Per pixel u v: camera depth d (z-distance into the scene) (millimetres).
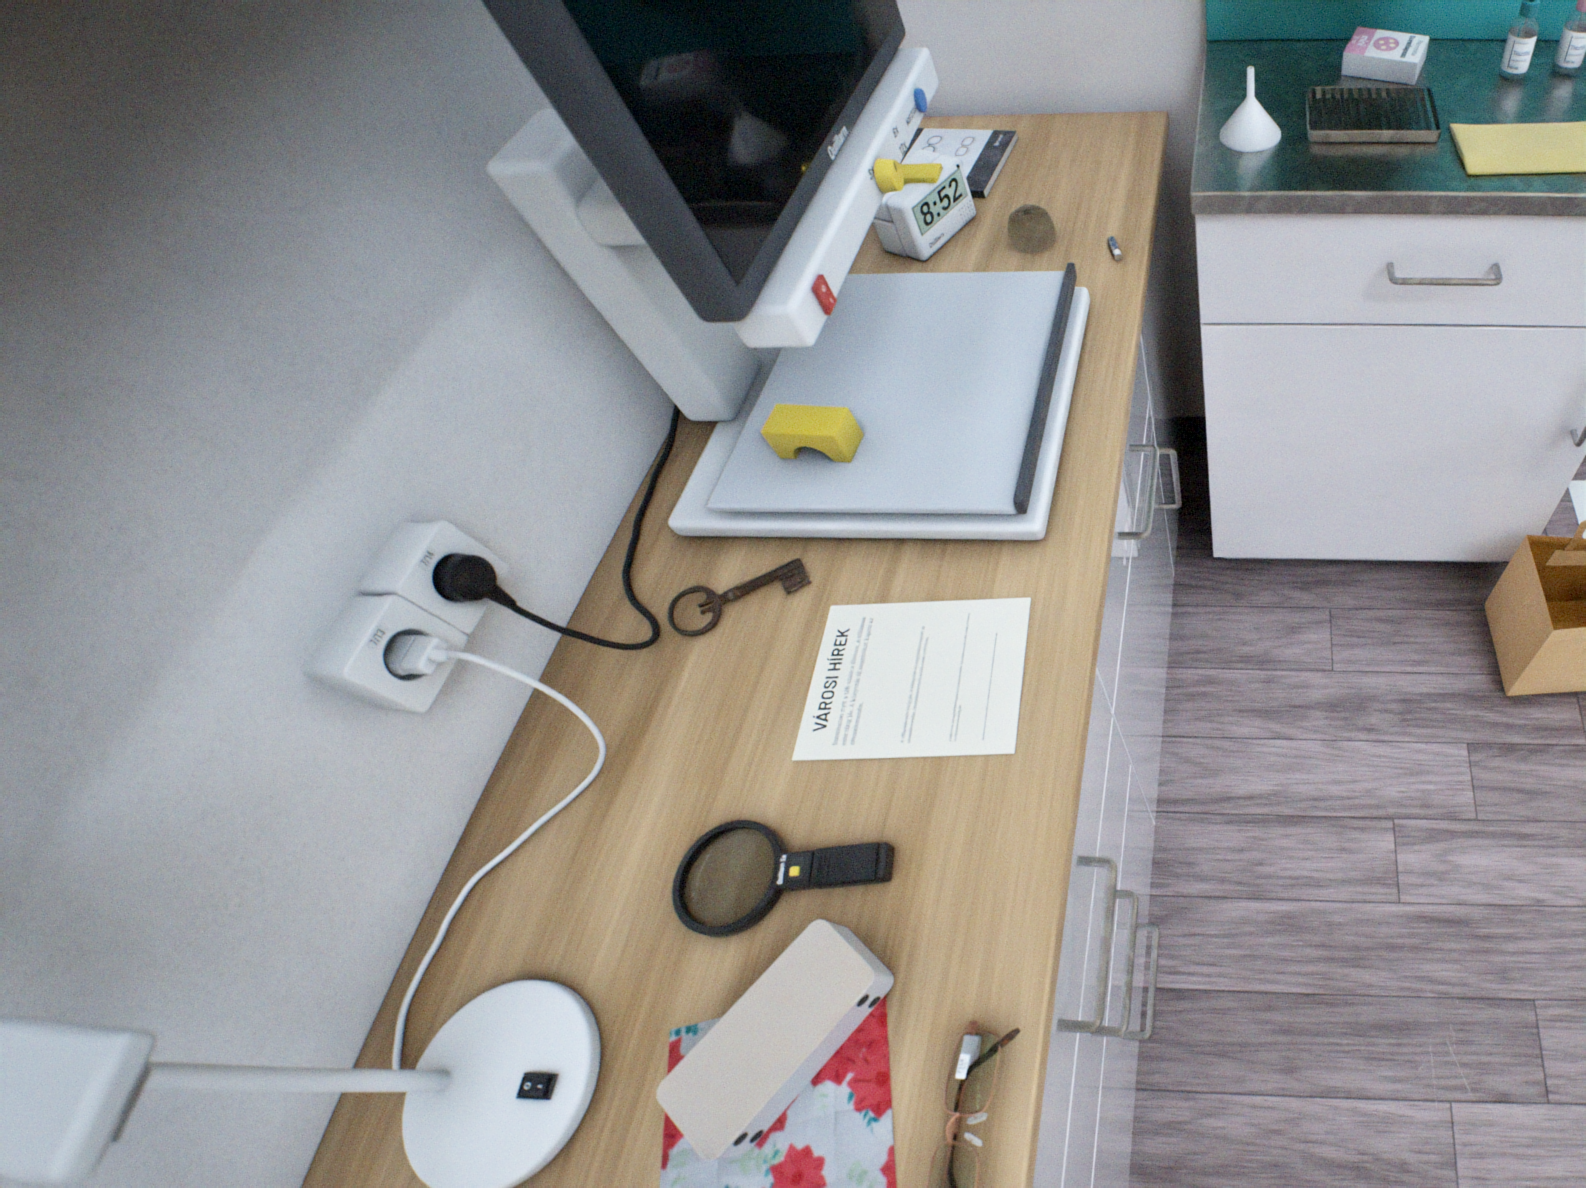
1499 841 1393
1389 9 1090
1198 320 1609
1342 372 1176
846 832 632
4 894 361
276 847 497
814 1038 511
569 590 747
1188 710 1544
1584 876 1356
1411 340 1119
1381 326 1101
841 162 620
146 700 427
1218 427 1289
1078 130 1198
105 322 403
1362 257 1005
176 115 428
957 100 1239
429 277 598
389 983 571
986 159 1140
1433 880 1361
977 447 779
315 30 501
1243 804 1442
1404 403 1226
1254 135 960
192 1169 437
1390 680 1566
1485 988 1268
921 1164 511
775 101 531
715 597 746
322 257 519
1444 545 1557
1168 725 1528
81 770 396
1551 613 1636
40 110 366
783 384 837
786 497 752
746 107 500
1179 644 1622
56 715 385
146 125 414
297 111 495
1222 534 1552
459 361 627
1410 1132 1165
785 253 556
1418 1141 1158
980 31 1150
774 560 779
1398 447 1315
